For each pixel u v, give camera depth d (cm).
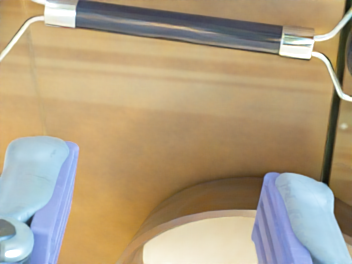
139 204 36.6
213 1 29.6
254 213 32.1
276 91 31.7
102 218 37.5
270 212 17.8
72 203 37.2
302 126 32.6
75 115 33.9
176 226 33.1
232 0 29.5
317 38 28.8
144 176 35.5
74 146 18.5
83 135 34.5
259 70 31.2
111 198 36.6
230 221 35.8
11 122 34.6
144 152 34.6
